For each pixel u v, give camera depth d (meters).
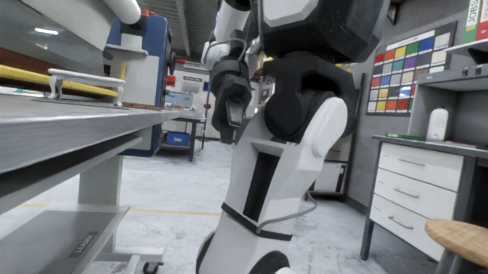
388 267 1.573
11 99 0.296
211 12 6.365
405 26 2.250
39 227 0.865
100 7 0.776
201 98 7.363
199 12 6.533
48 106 0.243
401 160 1.344
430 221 0.827
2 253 0.706
